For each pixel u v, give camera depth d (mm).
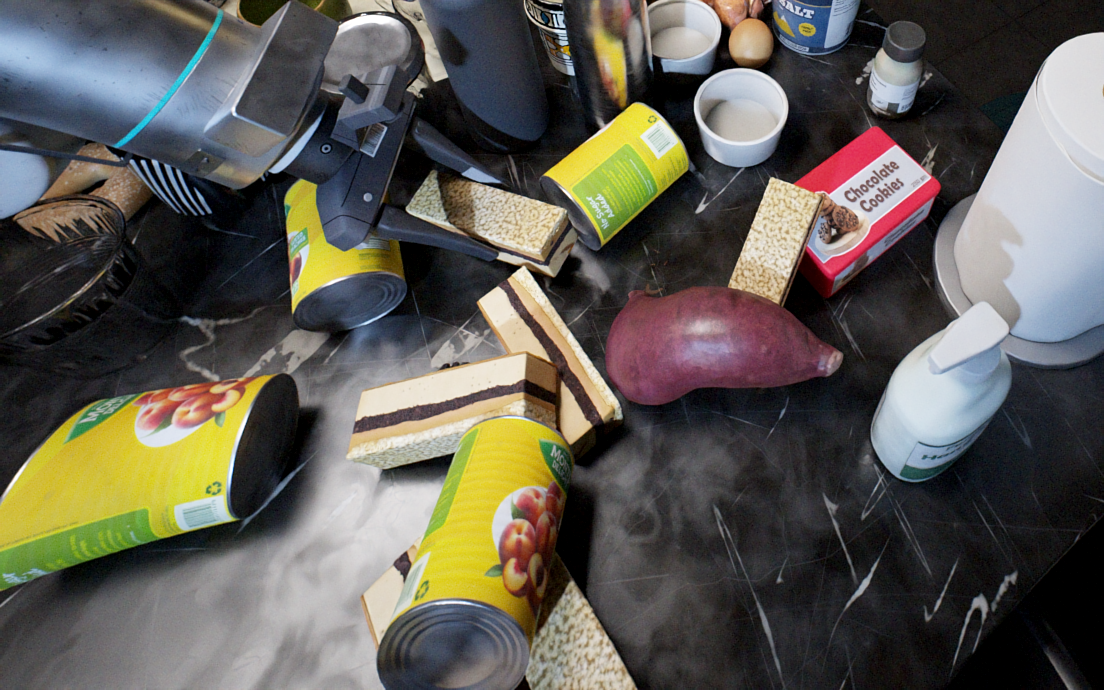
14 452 614
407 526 569
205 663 539
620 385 584
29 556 531
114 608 559
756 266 617
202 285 679
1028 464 596
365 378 630
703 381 558
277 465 584
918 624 538
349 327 652
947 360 456
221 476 532
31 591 570
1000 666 592
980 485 587
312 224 633
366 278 616
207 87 512
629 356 574
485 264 690
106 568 570
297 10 555
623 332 592
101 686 541
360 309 640
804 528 568
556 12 736
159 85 498
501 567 461
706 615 538
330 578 555
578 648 491
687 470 589
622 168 670
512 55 674
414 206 679
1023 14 2162
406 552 527
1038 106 519
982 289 637
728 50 846
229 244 702
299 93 529
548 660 489
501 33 649
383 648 458
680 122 786
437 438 550
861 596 545
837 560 557
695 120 787
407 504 577
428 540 480
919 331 656
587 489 581
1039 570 558
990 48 2083
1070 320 611
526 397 546
